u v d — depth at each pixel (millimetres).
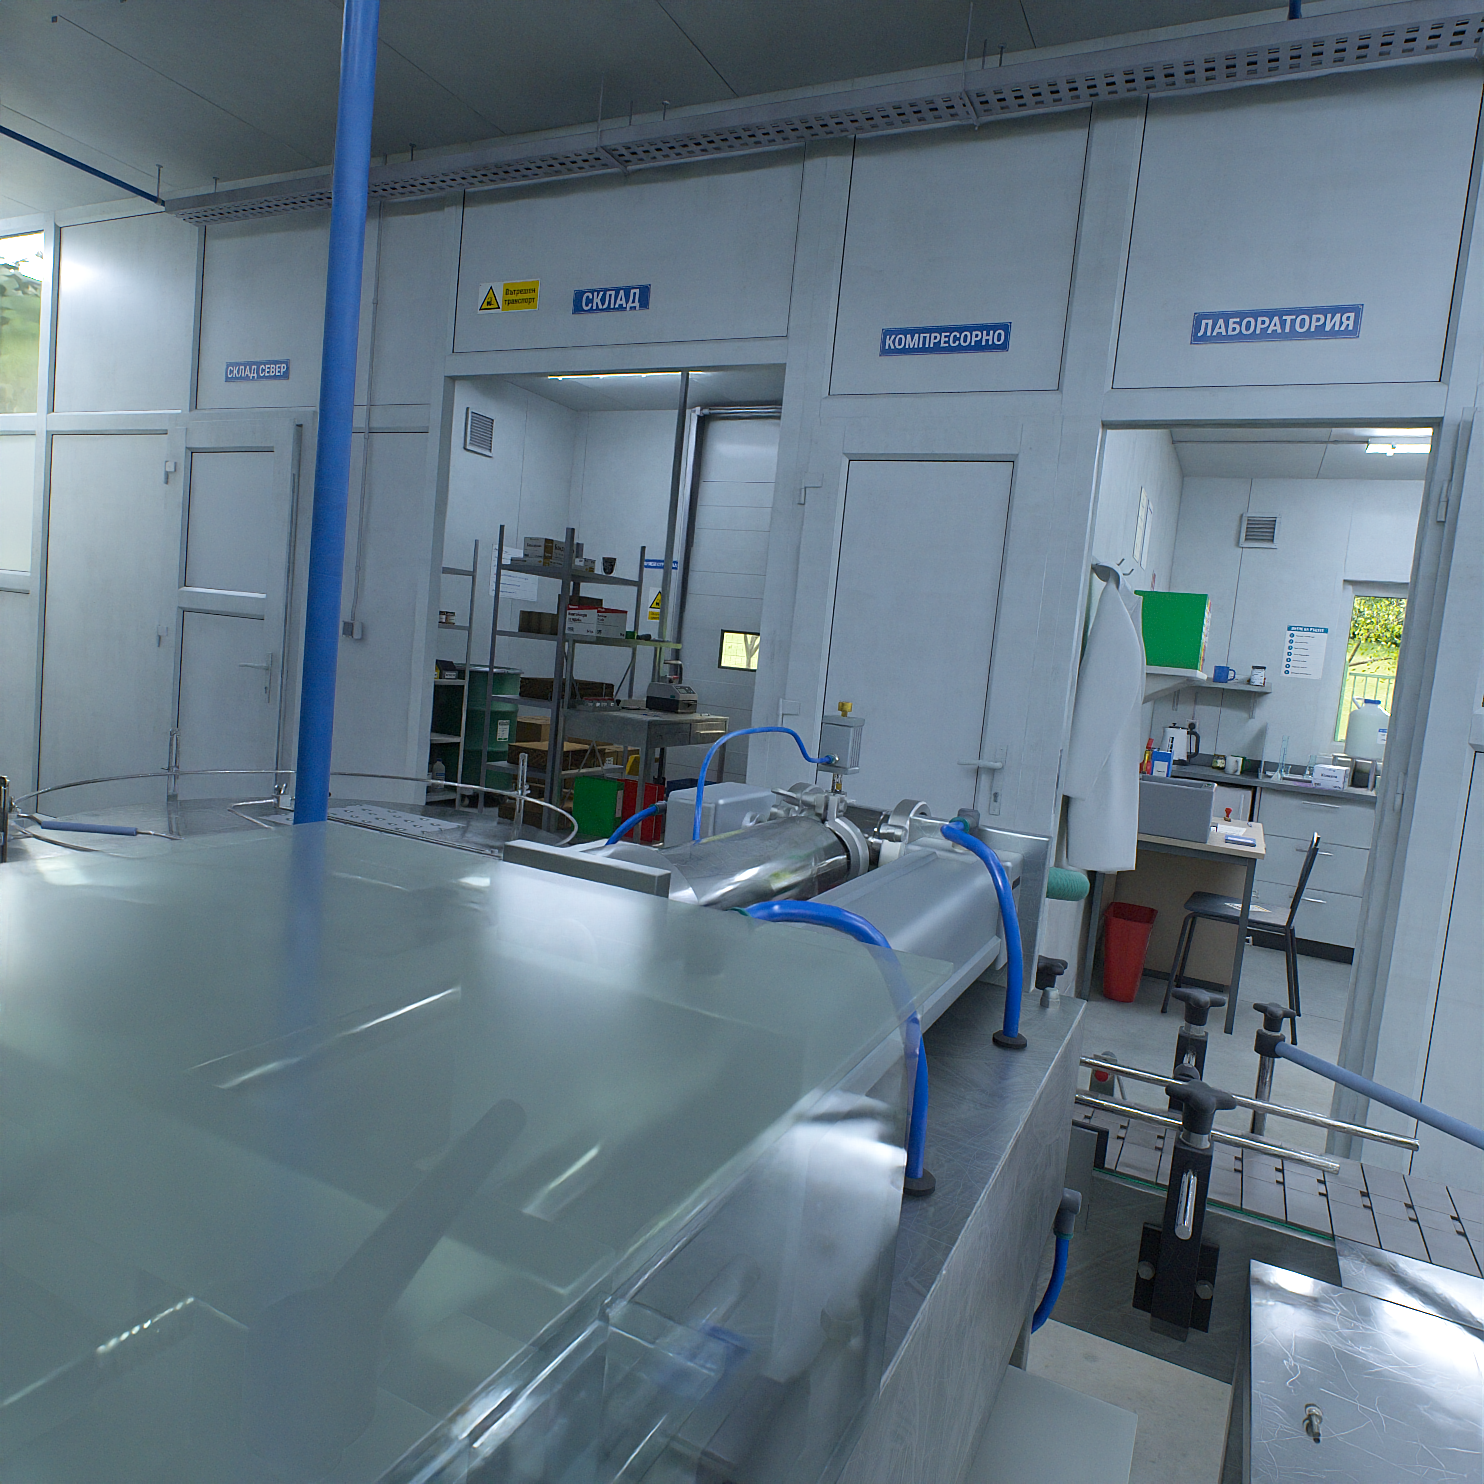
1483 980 2563
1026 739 3146
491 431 7816
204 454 4671
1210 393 2892
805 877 741
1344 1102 2799
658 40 3223
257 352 4622
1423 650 2687
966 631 3225
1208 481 6068
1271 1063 1176
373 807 2541
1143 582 4840
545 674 8809
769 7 3003
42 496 5330
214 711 4683
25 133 4344
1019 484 3116
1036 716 3131
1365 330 2742
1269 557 5939
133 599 5064
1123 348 3010
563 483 8707
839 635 3413
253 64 3605
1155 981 4698
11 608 5522
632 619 8571
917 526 3284
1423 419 2693
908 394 3292
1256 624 5979
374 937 1529
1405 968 2636
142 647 5044
